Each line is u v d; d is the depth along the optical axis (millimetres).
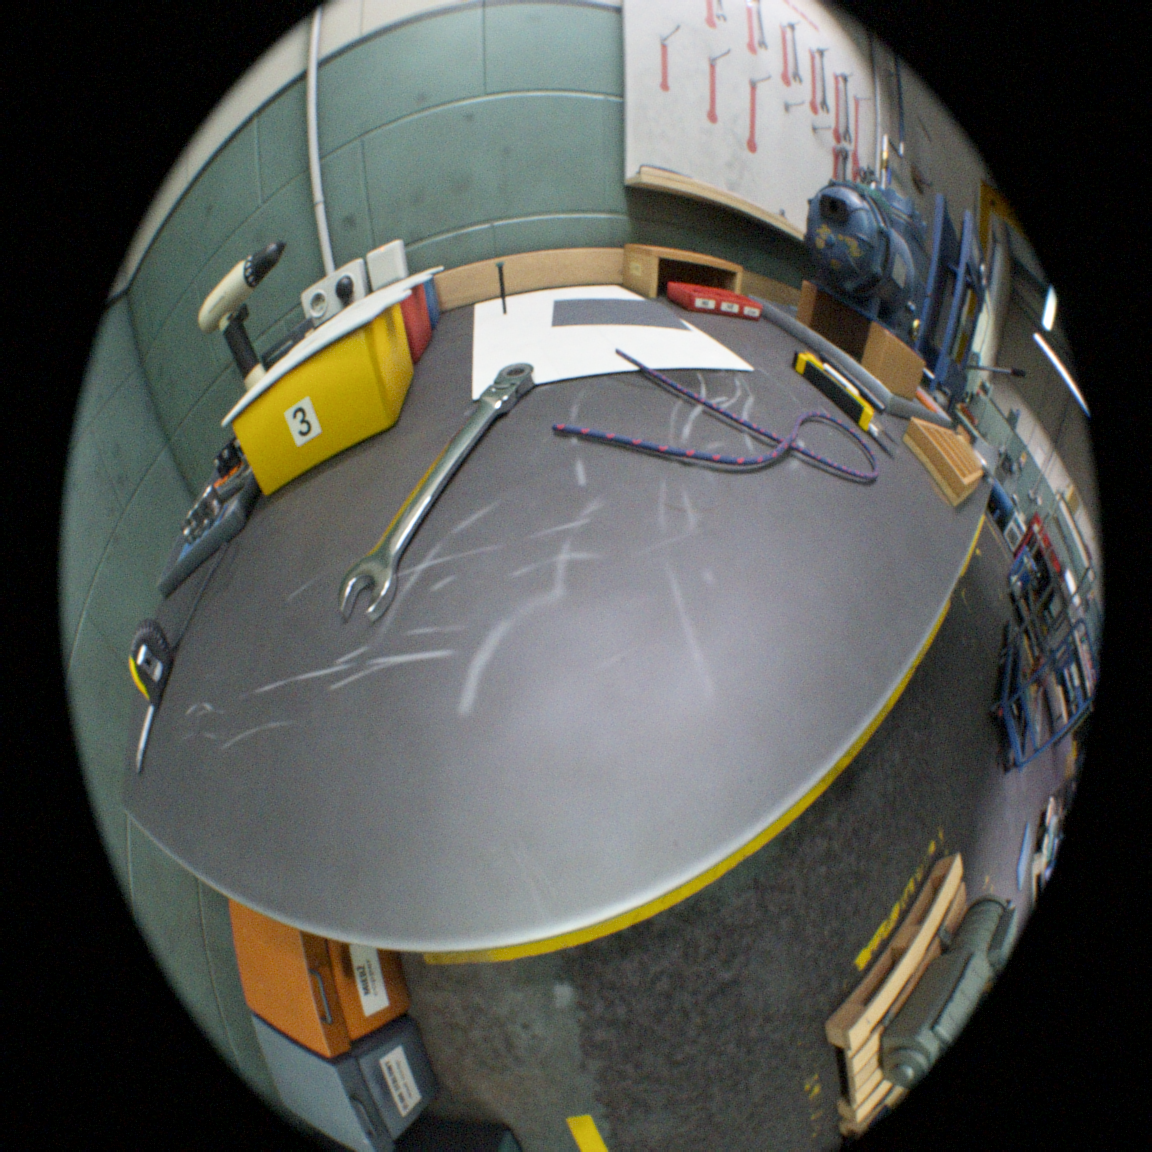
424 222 375
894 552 139
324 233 276
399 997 393
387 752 92
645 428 198
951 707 727
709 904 621
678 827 81
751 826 78
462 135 277
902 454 225
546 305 416
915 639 105
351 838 73
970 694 711
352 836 74
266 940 185
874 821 620
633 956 561
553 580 132
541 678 109
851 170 287
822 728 91
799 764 86
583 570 135
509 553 141
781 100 204
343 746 91
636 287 508
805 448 182
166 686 77
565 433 195
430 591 130
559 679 109
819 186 369
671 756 93
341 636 117
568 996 498
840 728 90
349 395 183
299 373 149
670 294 451
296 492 187
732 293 479
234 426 134
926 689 825
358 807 80
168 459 251
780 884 609
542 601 127
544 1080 322
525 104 263
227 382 320
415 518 146
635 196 444
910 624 110
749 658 110
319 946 268
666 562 136
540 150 343
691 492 162
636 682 108
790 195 412
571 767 93
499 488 166
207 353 237
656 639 117
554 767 93
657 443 177
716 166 383
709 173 397
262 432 155
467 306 498
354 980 299
